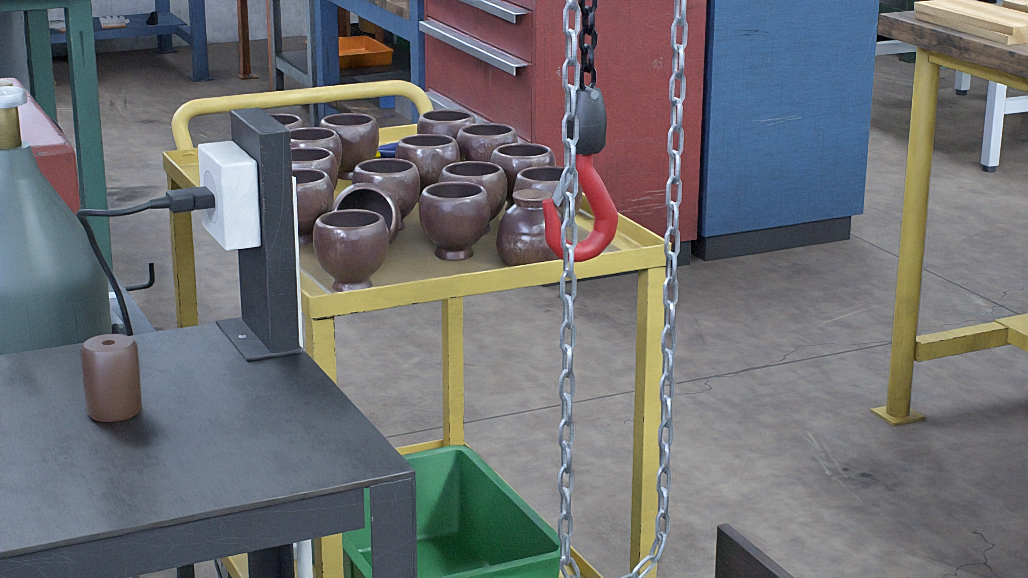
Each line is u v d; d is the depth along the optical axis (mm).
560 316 3985
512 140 2400
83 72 3552
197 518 1318
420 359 3730
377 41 5869
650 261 2121
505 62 4035
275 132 1555
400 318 3969
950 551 2915
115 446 1430
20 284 1738
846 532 2978
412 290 1990
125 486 1359
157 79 6330
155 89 6175
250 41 7001
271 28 5883
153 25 6467
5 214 1749
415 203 2242
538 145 2344
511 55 4083
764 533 2974
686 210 4272
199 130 5616
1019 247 4486
